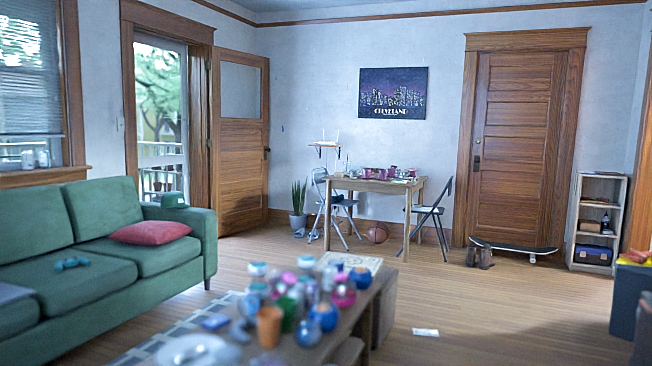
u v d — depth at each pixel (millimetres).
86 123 3077
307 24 4807
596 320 2827
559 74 4017
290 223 5195
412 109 4477
